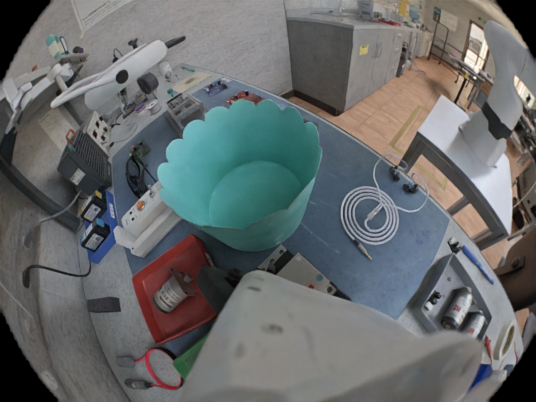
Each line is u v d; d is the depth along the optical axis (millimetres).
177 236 281
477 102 1329
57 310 125
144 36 579
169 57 793
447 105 370
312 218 268
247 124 266
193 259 254
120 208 333
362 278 215
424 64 2395
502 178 214
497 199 198
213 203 301
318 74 1318
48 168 278
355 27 757
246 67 1222
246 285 67
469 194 258
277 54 1295
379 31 916
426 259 205
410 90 1760
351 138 336
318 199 282
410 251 217
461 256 189
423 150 336
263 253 252
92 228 244
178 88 584
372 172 292
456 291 157
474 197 245
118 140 504
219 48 968
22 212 117
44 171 252
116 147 481
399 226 239
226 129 266
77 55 215
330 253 239
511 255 257
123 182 374
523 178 439
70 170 246
